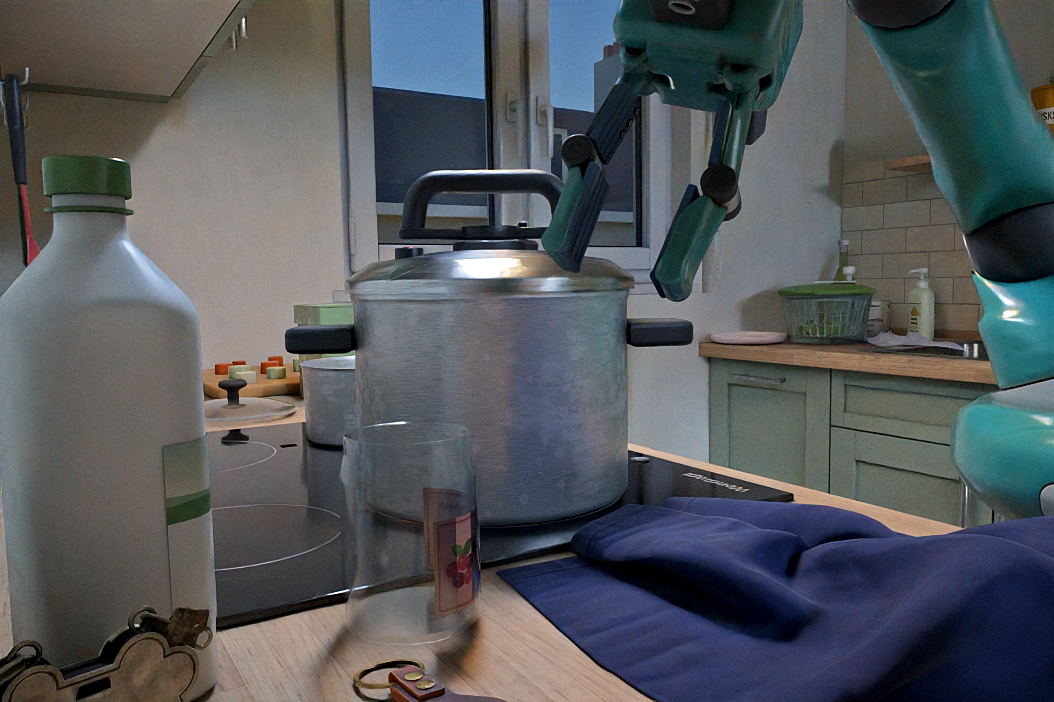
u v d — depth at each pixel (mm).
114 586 319
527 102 2039
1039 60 2071
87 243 325
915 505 1813
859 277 2549
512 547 527
